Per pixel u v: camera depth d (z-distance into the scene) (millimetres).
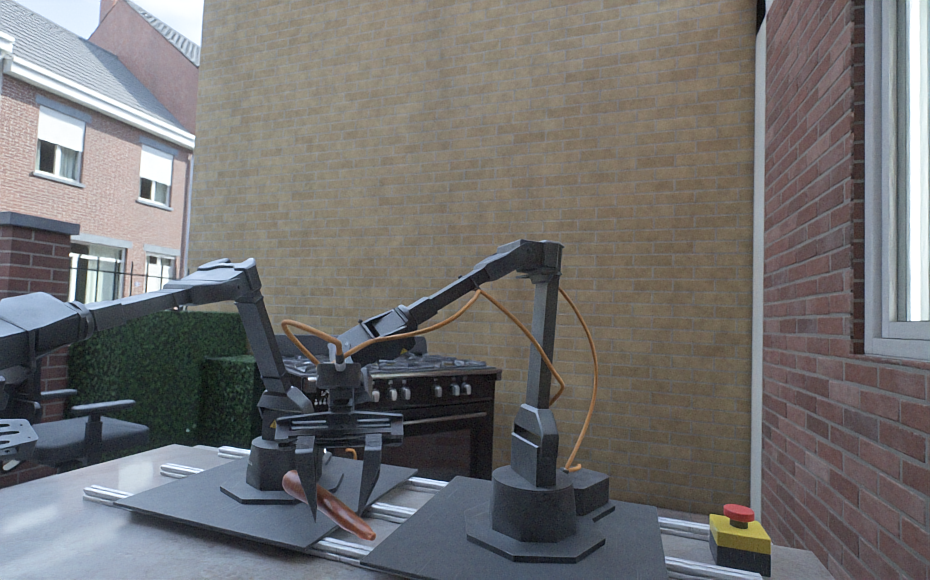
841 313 1585
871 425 1377
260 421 1979
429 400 1940
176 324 3171
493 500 717
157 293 633
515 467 760
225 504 788
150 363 3002
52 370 2905
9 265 2641
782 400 2141
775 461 2217
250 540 722
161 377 3076
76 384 2942
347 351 613
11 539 697
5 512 786
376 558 631
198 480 895
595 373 844
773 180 2337
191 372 3281
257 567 646
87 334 534
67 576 607
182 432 3226
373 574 639
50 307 514
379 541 734
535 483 695
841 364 1572
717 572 641
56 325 505
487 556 647
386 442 598
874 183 1480
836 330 1614
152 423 3016
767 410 2348
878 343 1424
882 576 1301
